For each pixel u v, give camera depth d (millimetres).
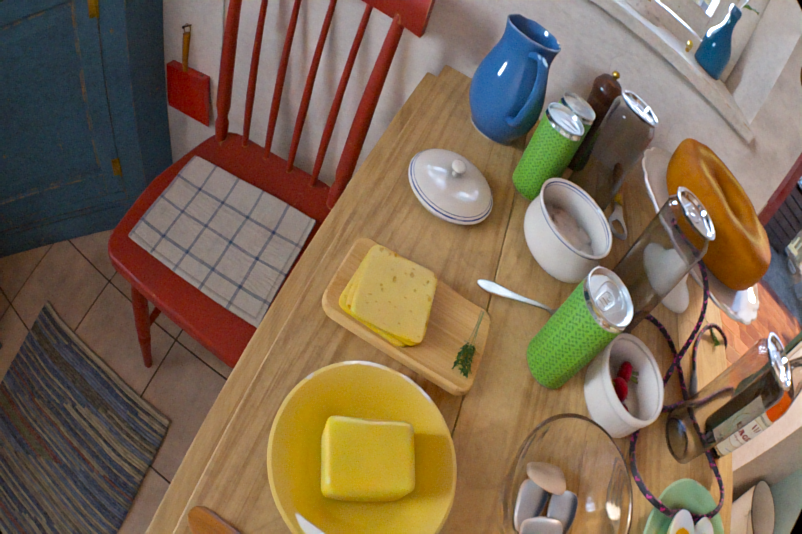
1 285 859
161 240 664
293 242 745
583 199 476
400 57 729
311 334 348
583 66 602
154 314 881
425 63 719
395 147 508
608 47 561
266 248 722
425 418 318
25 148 755
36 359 812
